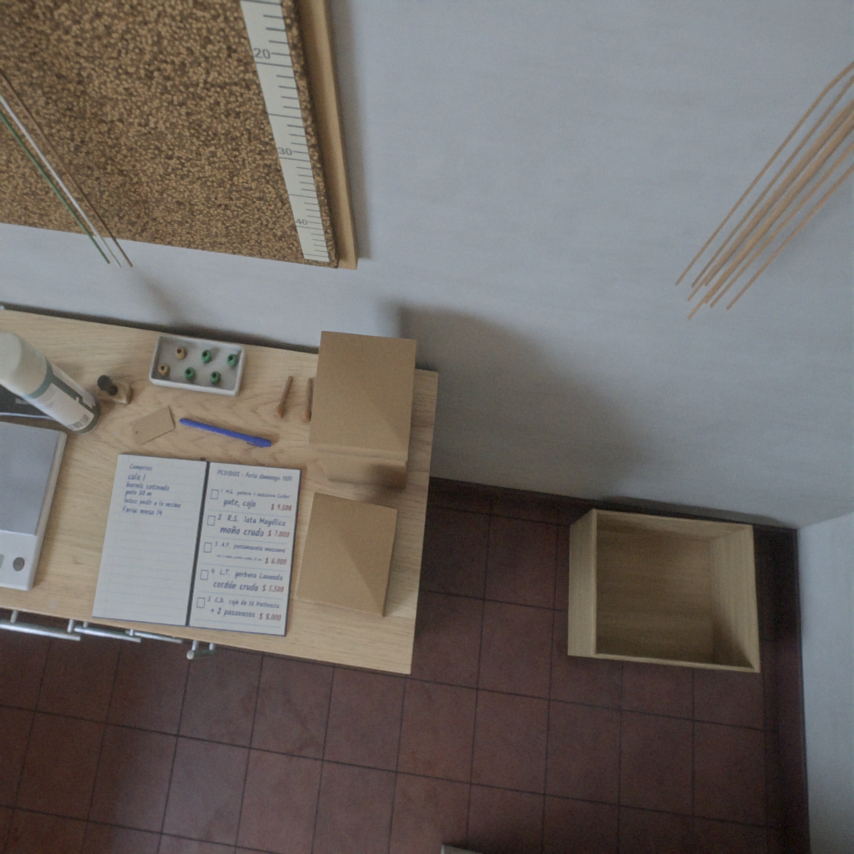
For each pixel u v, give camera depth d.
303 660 1.674
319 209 0.648
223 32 0.466
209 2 0.445
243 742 1.623
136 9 0.458
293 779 1.603
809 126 0.508
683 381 0.965
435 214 0.682
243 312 0.962
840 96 0.438
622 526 1.679
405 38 0.488
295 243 0.711
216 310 0.969
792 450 1.162
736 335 0.820
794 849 1.533
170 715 1.635
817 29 0.435
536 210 0.653
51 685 1.648
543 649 1.689
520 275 0.766
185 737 1.623
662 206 0.619
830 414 0.998
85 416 0.953
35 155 0.629
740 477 1.346
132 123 0.568
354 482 0.966
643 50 0.469
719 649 1.649
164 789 1.593
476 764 1.618
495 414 1.208
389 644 0.918
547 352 0.942
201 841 1.565
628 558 1.742
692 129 0.528
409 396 0.801
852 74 0.462
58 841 1.560
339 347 0.816
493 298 0.824
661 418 1.111
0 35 0.497
